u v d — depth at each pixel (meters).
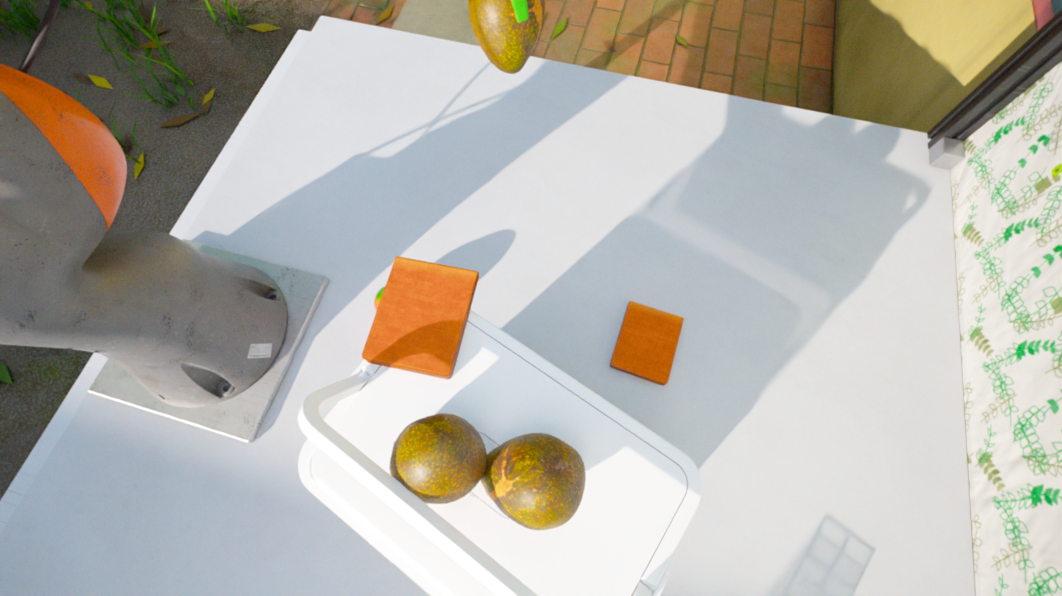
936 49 1.314
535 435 0.399
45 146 0.409
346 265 0.844
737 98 0.971
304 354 0.784
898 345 0.772
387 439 0.458
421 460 0.370
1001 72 0.779
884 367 0.759
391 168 0.921
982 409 0.702
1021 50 0.748
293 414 0.748
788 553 0.664
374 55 1.034
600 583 0.409
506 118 0.962
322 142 0.948
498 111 0.969
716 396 0.746
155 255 0.600
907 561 0.657
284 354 0.770
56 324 0.490
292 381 0.768
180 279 0.609
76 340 0.525
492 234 0.862
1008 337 0.690
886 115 1.482
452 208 0.885
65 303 0.489
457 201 0.890
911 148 0.916
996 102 0.806
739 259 0.835
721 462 0.710
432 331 0.483
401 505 0.369
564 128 0.950
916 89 1.360
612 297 0.812
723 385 0.753
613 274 0.828
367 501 0.437
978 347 0.736
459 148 0.936
